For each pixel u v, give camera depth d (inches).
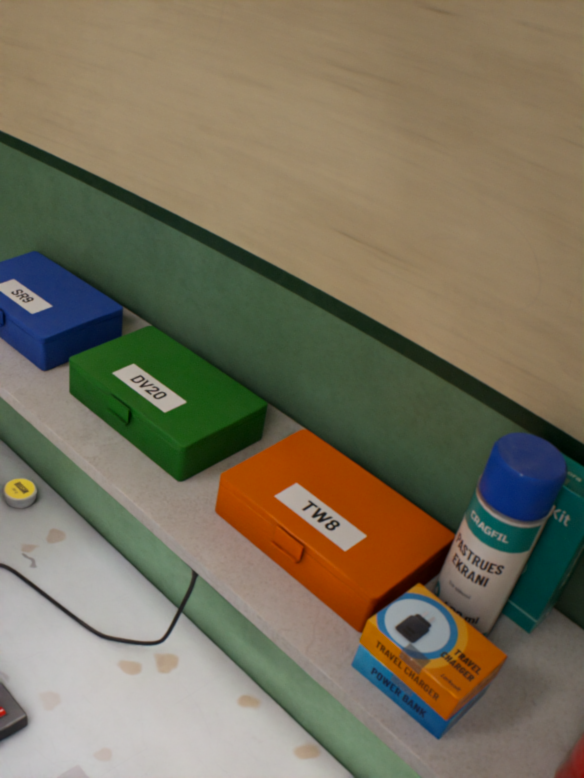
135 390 36.44
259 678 47.66
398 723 25.10
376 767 40.75
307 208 32.29
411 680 24.58
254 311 37.32
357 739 41.44
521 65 22.19
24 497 60.23
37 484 62.56
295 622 28.68
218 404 35.43
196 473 34.86
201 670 48.97
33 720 46.98
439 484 31.45
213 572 30.77
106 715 46.97
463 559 25.55
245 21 30.95
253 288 36.81
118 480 34.97
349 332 32.87
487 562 24.73
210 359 41.34
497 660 23.88
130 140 40.06
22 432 63.24
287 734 45.06
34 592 54.49
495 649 24.21
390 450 33.17
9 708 46.35
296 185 32.31
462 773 23.41
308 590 29.77
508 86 22.88
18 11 43.45
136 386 36.66
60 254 49.55
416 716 24.96
